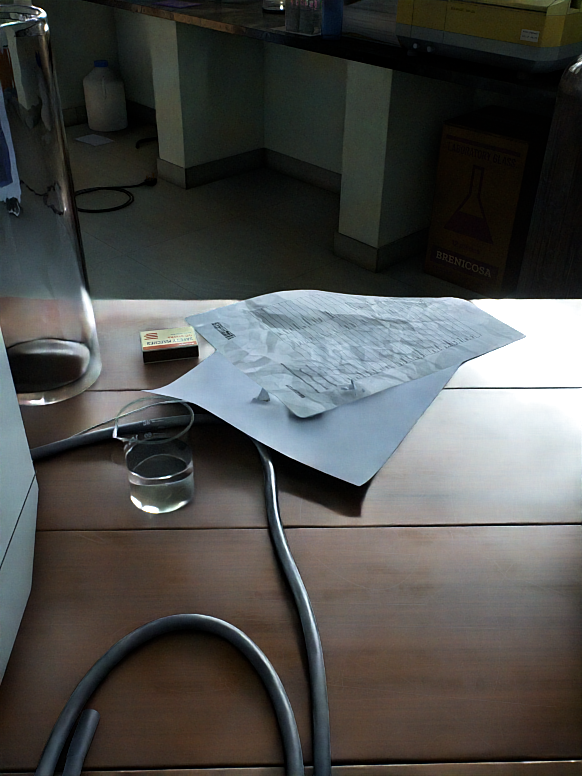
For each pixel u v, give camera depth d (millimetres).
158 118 3561
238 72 3536
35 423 627
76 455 594
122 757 393
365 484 571
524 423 637
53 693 423
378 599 481
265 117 3754
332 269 2908
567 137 1795
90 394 663
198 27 3286
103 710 415
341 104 3358
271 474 565
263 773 387
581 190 1820
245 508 548
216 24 2972
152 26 3325
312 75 3418
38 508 545
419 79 2592
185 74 3341
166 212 3364
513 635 460
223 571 498
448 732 407
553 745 402
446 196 2684
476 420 639
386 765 392
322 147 3545
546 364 714
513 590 488
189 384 670
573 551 517
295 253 3024
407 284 2813
